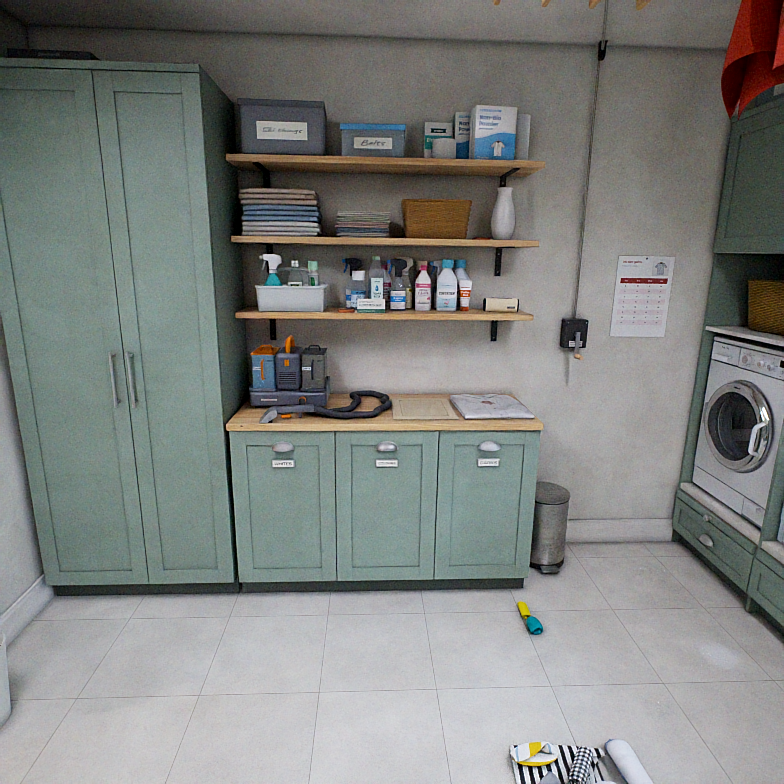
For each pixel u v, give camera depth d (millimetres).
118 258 2133
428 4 2117
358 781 1676
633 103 2566
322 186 2591
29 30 2374
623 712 1947
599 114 2570
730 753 1790
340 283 2707
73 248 2123
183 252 2147
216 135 2207
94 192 2069
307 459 2388
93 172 2052
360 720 1897
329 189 2596
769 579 2351
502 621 2427
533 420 2419
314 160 2300
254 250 2648
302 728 1862
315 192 2376
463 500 2473
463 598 2588
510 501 2486
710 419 2803
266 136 2288
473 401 2659
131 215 2104
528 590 2657
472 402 2624
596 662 2187
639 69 2530
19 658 2165
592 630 2376
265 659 2178
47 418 2286
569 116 2566
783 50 816
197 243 2133
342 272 2695
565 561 2918
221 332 2287
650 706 1974
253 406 2581
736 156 2567
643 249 2738
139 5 2160
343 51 2453
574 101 2551
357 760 1746
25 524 2371
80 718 1890
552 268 2740
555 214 2675
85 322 2196
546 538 2790
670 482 3070
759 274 2776
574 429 2962
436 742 1815
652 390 2927
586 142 2599
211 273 2164
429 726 1877
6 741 1797
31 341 2204
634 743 1822
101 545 2442
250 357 2778
